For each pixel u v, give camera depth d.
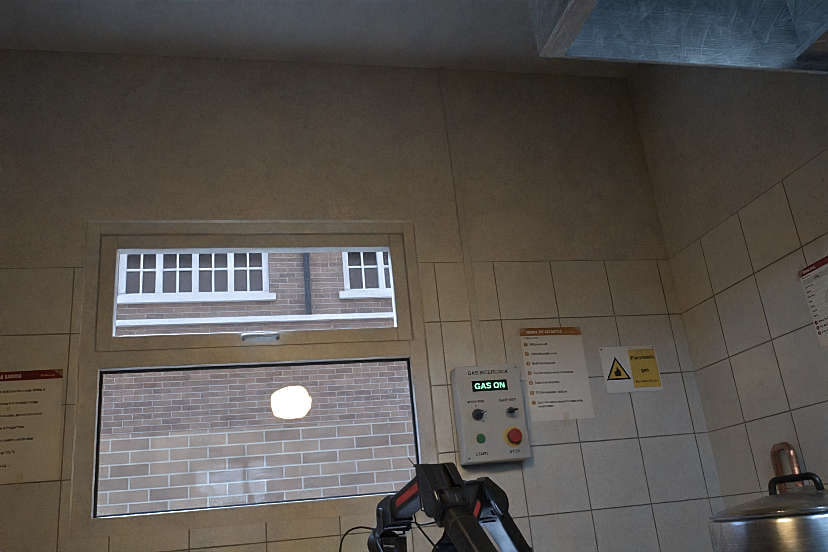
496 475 2.116
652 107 2.590
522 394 2.150
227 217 2.225
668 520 2.177
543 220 2.457
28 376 1.945
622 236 2.500
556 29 1.272
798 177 1.906
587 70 2.687
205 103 2.346
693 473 2.247
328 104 2.441
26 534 1.814
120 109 2.277
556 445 2.186
